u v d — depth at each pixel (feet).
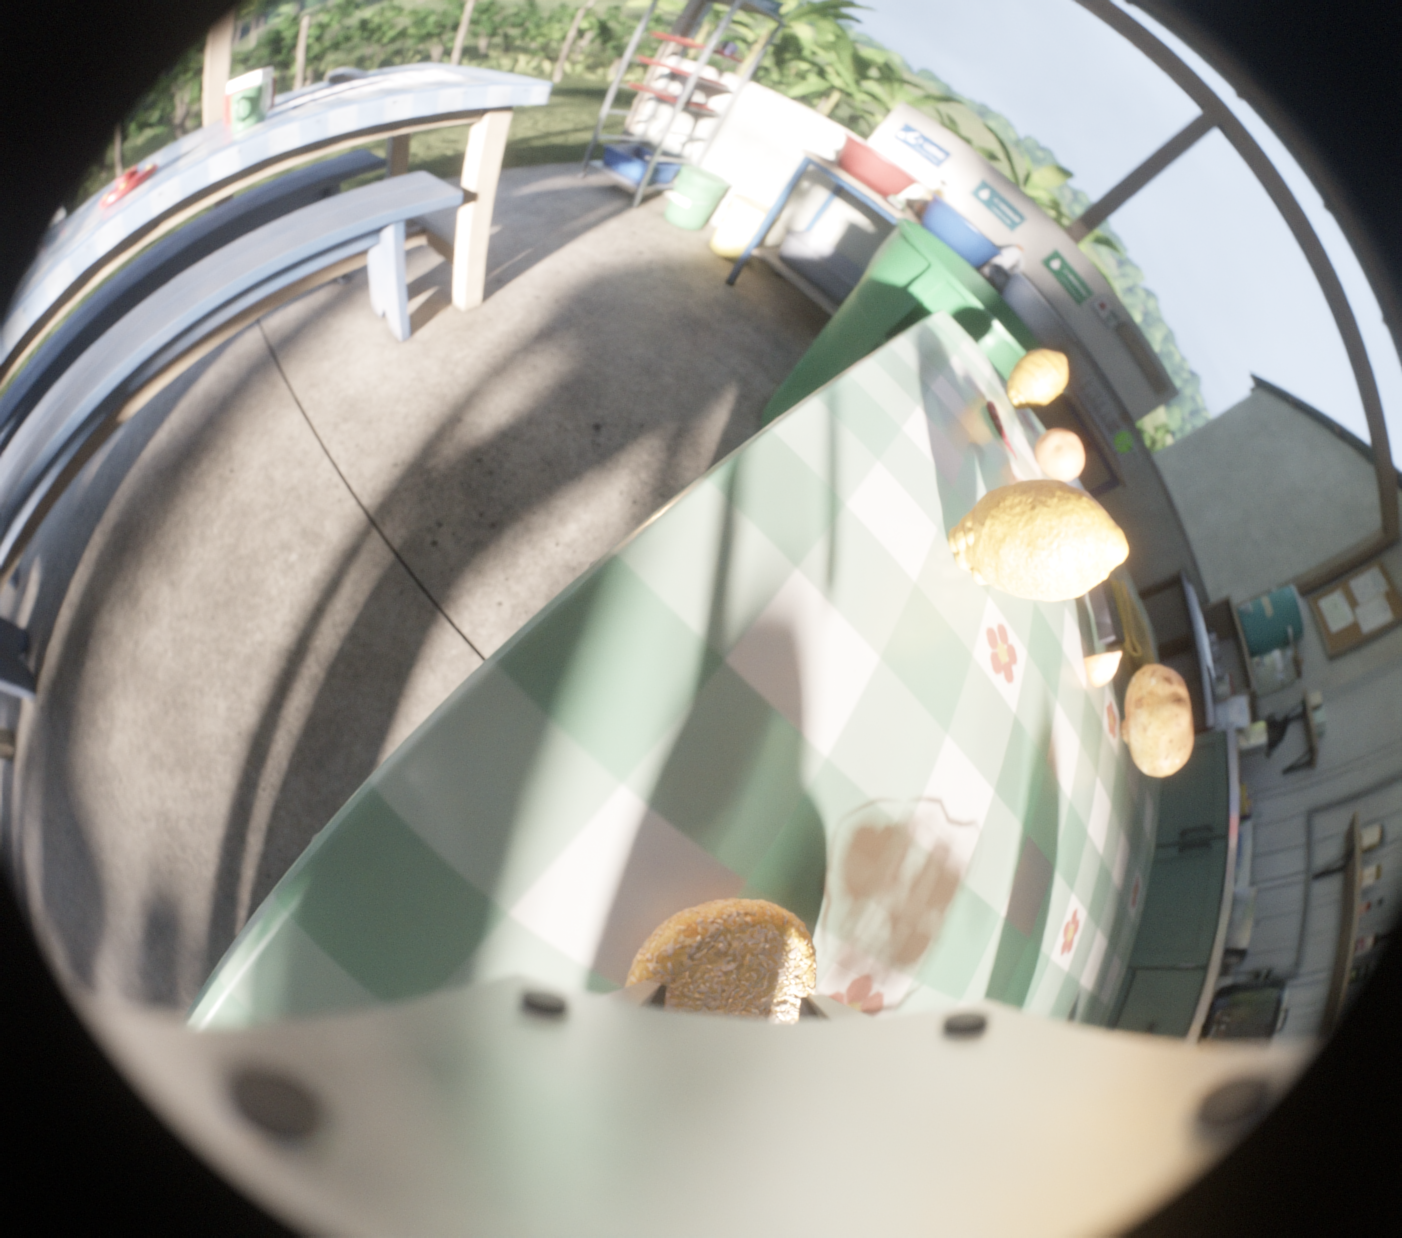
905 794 0.592
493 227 4.022
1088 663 1.044
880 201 3.443
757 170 5.029
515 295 3.735
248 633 1.835
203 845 1.165
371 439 2.648
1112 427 4.531
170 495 1.597
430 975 0.272
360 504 2.494
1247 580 4.217
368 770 2.015
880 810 0.564
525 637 0.453
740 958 0.371
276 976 0.176
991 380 1.602
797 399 3.746
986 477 1.106
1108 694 1.129
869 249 5.212
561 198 4.861
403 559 2.536
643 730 0.472
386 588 2.426
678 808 0.456
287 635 1.992
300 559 2.166
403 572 2.512
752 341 5.035
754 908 0.407
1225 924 1.193
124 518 1.253
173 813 1.087
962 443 1.109
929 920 0.529
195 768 1.327
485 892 0.338
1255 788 2.402
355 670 2.172
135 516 1.339
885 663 0.660
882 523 0.779
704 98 4.203
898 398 1.017
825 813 0.527
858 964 0.459
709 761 0.490
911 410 1.025
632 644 0.501
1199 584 4.560
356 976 0.231
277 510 2.144
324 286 2.734
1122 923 0.842
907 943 0.500
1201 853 2.041
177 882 0.889
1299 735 1.954
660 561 0.554
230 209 1.033
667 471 3.714
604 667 0.478
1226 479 5.637
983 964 0.541
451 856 0.338
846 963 0.453
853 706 0.605
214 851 1.205
